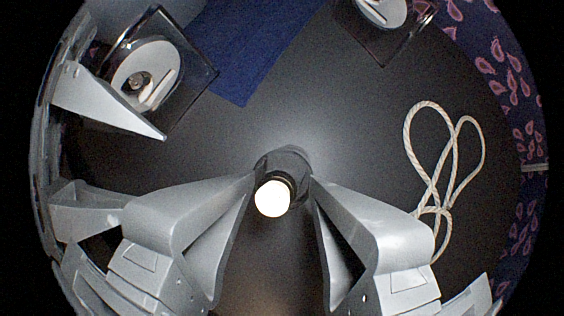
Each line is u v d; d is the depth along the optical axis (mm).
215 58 232
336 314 52
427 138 226
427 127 227
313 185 102
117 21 99
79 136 239
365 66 232
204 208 53
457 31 197
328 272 68
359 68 232
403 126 227
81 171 235
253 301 220
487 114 225
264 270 222
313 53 234
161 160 231
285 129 229
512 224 201
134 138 233
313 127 229
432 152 225
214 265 65
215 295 61
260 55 231
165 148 231
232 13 236
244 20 234
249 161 228
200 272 63
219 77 230
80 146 238
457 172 222
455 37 220
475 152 223
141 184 230
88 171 234
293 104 231
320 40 234
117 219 53
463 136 225
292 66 233
